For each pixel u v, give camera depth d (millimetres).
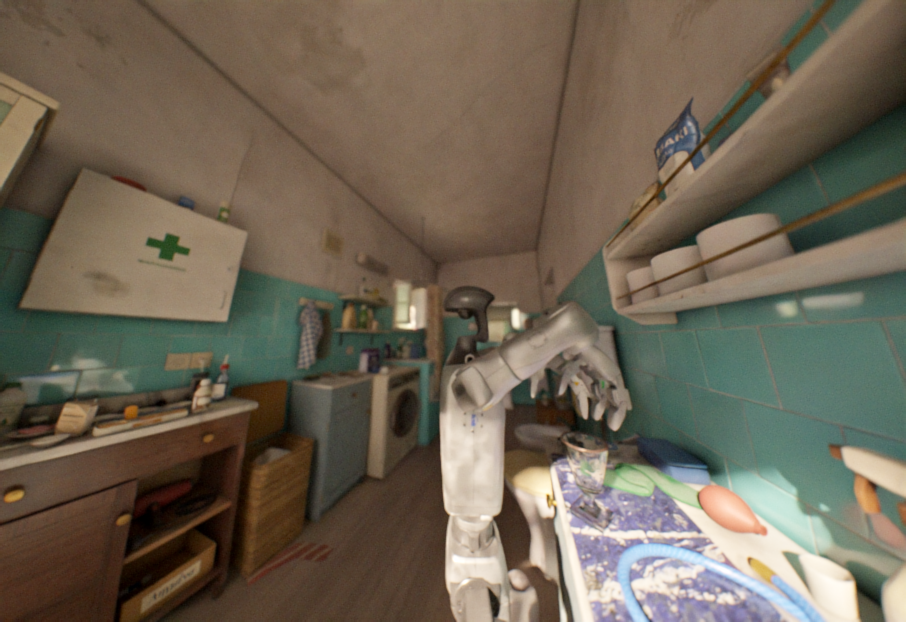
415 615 786
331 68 1246
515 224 3063
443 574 939
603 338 932
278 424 1357
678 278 406
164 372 955
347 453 1452
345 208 2180
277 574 920
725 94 382
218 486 947
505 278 4034
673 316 564
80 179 695
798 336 304
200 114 1139
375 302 2256
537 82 1332
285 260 1558
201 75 1145
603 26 792
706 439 486
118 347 837
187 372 1029
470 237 3455
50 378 686
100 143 821
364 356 1903
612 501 414
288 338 1529
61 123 732
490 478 356
